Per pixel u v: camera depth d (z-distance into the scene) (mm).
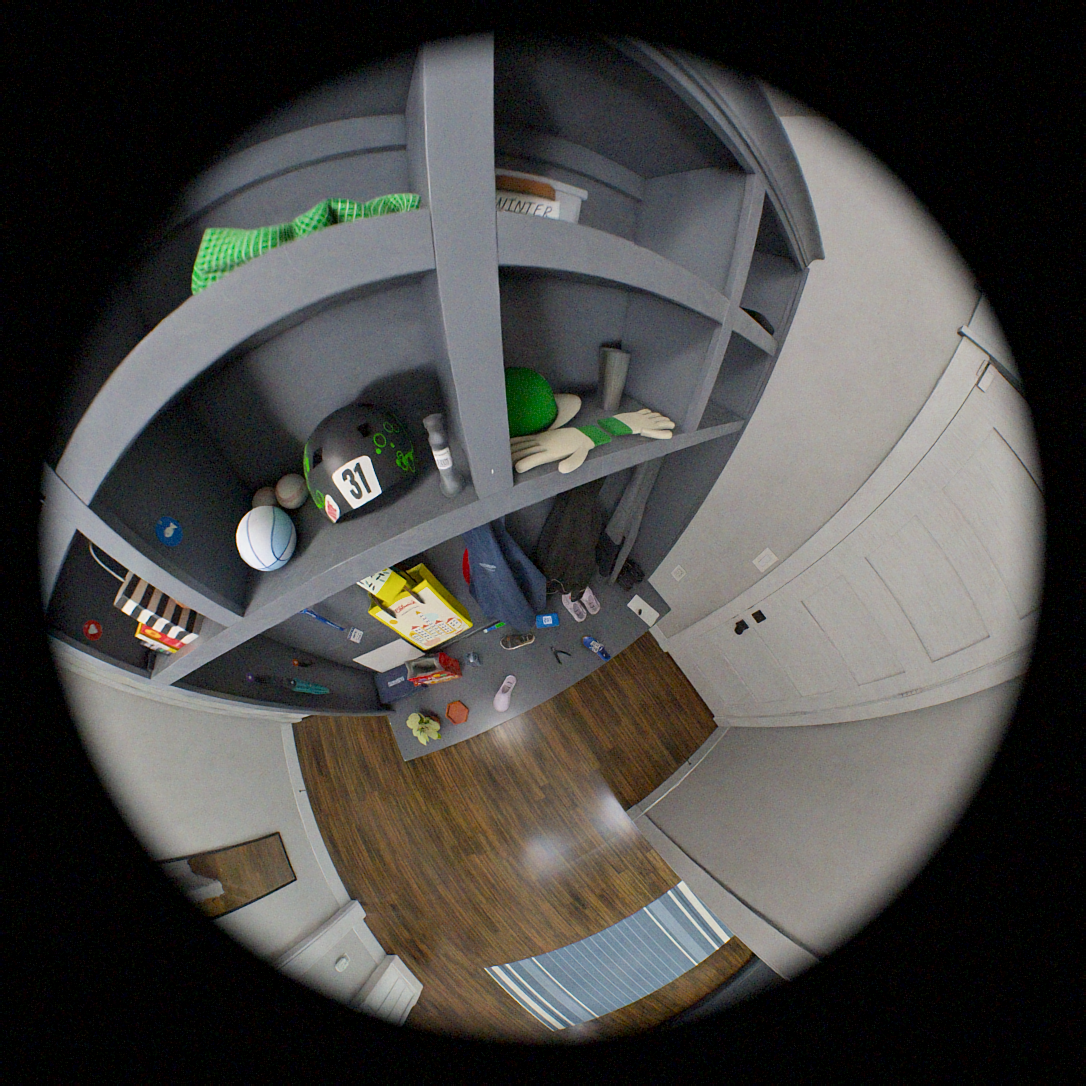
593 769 1219
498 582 775
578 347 489
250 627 195
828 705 477
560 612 1584
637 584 1709
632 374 558
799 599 653
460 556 857
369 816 779
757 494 744
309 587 242
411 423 436
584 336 470
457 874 594
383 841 662
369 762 1090
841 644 460
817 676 566
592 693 1604
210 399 120
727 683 1193
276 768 638
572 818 969
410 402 402
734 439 737
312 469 217
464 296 133
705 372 365
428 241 83
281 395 223
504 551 802
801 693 648
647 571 1662
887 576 277
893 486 217
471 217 78
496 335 176
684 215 160
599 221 230
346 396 312
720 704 1275
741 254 146
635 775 1157
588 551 971
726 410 686
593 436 414
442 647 1371
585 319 432
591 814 982
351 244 56
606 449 413
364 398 337
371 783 977
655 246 259
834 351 246
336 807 736
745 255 147
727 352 572
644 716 1455
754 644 935
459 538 787
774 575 748
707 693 1400
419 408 423
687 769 1063
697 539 1157
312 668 680
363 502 259
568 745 1350
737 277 186
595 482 704
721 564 1049
